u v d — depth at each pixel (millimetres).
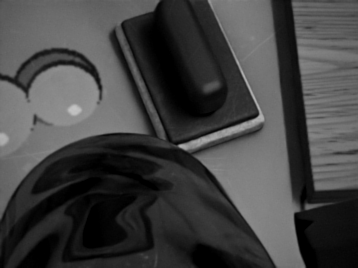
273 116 546
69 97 547
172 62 523
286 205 525
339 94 530
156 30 546
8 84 549
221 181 529
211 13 552
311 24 548
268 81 556
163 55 539
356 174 511
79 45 561
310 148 516
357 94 531
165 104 527
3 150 532
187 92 510
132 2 574
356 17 551
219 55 541
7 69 553
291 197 527
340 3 554
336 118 524
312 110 525
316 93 530
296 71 544
